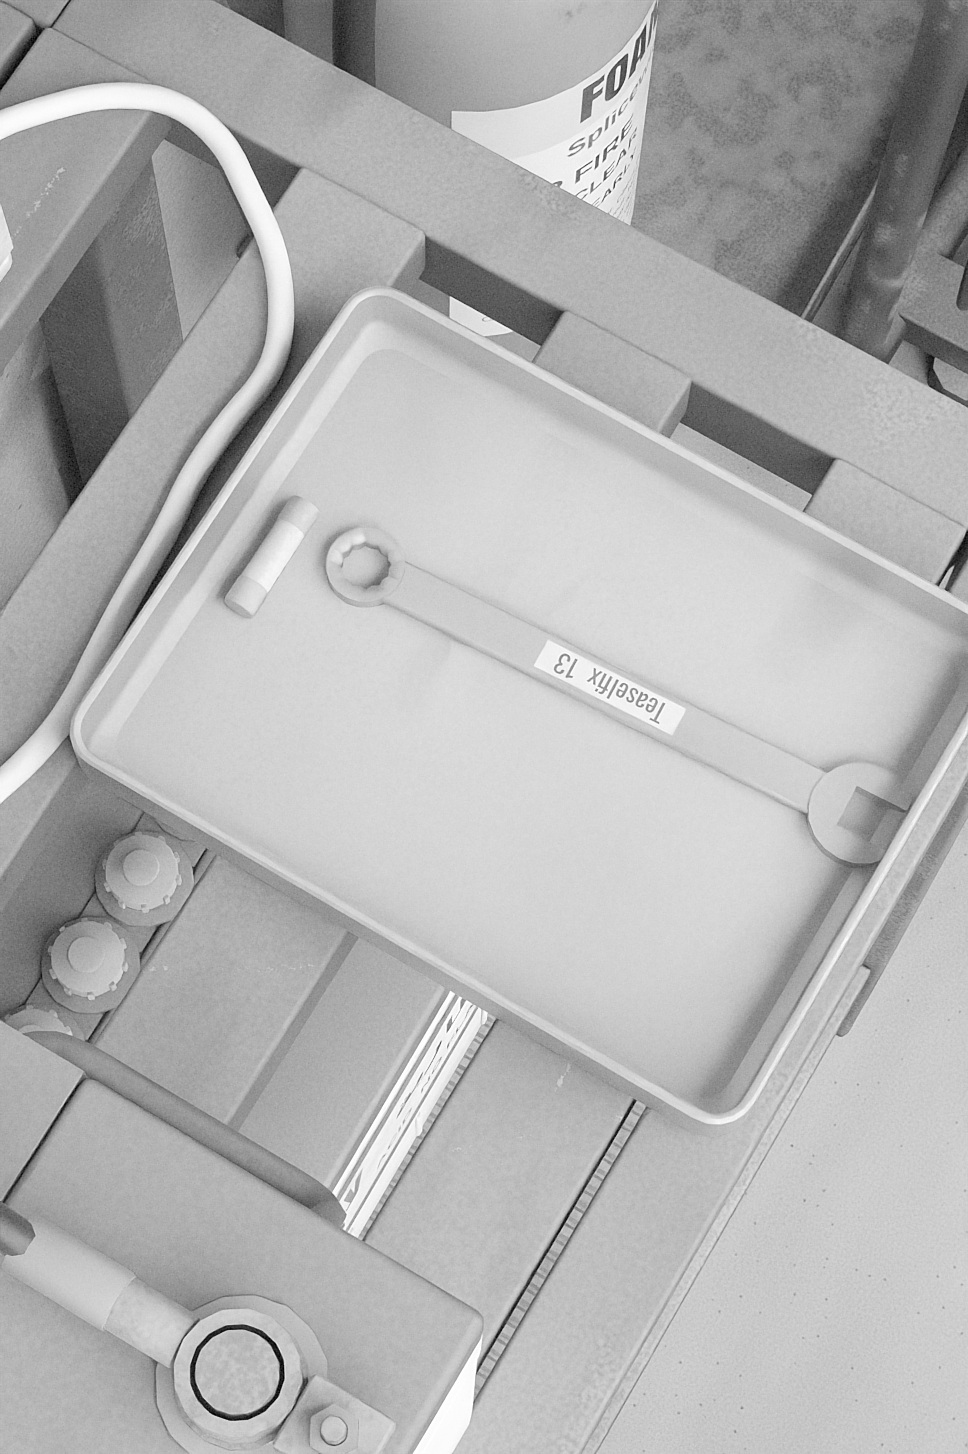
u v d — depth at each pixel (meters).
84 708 0.940
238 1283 0.727
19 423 1.385
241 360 1.000
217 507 0.959
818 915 0.944
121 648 0.946
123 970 1.225
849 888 0.946
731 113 1.715
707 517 0.981
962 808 1.200
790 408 1.000
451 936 0.942
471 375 0.993
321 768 0.957
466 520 0.980
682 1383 1.520
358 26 1.151
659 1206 0.923
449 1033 1.317
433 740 0.960
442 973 0.921
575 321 1.005
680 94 1.718
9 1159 0.735
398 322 0.994
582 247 1.017
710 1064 0.931
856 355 1.006
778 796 0.950
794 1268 1.536
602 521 0.981
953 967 1.580
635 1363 1.385
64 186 1.018
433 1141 0.928
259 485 0.981
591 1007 0.936
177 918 0.948
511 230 1.018
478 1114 0.930
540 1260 0.928
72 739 0.938
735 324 1.009
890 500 0.987
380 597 0.968
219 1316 0.705
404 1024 1.228
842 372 1.004
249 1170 0.792
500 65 1.198
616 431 0.976
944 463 0.995
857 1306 1.531
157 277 1.268
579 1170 0.926
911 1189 1.548
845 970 0.944
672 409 0.997
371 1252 0.729
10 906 1.241
